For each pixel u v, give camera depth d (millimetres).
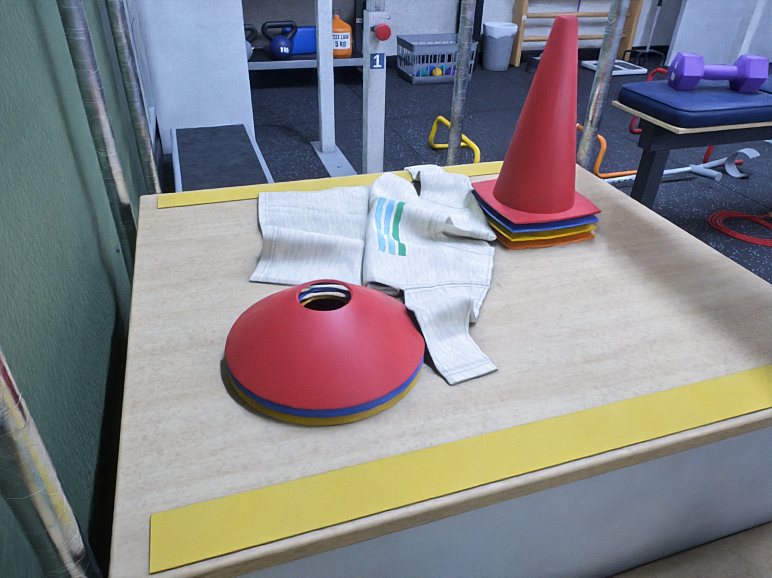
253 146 1898
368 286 631
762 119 1425
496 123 2680
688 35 3747
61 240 619
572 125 701
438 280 659
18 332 451
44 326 517
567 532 523
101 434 661
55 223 606
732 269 708
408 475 431
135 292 629
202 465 436
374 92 1569
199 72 2104
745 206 1961
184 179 1645
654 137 1488
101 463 641
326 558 423
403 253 677
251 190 863
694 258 729
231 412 483
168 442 454
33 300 498
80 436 576
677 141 1520
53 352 531
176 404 489
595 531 540
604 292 656
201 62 2088
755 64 1426
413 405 496
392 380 487
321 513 401
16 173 505
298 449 451
